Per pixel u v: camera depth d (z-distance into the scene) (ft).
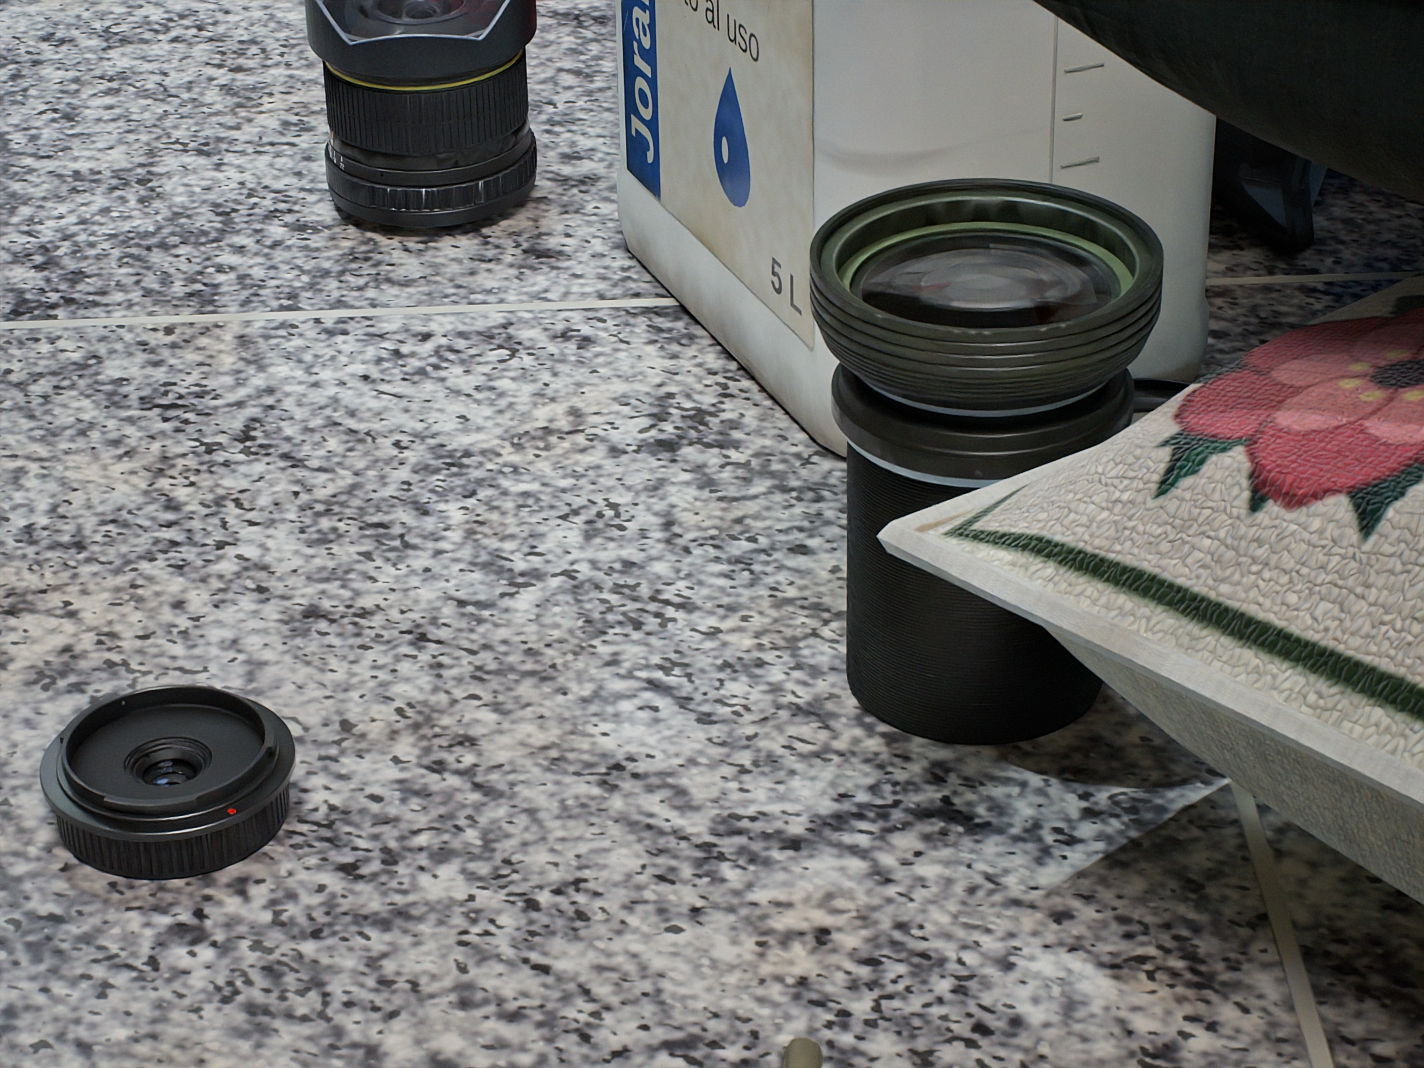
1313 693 2.155
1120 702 2.720
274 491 3.094
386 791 2.665
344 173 3.550
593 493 3.060
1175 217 3.047
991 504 2.369
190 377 3.300
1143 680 2.279
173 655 2.857
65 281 3.502
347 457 3.142
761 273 3.141
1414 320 2.338
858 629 2.704
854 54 2.871
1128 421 2.587
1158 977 2.412
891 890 2.518
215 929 2.519
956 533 2.344
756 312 3.172
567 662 2.815
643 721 2.732
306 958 2.483
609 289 3.420
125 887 2.571
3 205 3.676
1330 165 2.196
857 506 2.649
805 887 2.527
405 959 2.476
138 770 2.637
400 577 2.949
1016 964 2.433
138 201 3.667
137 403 3.258
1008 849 2.555
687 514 3.018
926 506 2.578
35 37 4.101
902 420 2.549
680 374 3.252
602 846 2.585
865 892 2.517
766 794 2.634
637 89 3.345
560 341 3.325
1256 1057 2.330
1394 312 2.367
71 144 3.812
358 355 3.322
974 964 2.436
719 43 3.111
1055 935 2.460
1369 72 2.090
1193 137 3.017
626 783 2.657
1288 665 2.169
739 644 2.826
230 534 3.029
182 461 3.152
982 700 2.653
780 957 2.455
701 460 3.103
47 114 3.891
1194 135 3.017
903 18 2.846
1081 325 2.460
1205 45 2.164
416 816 2.633
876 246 2.651
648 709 2.747
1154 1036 2.355
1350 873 2.507
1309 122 2.150
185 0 4.183
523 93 3.538
